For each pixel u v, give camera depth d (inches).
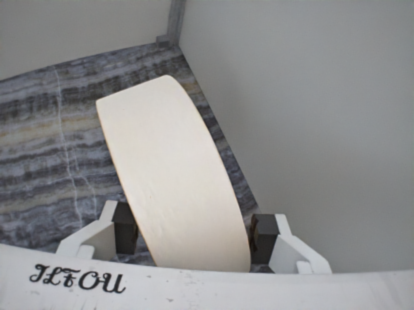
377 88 9.18
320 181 13.29
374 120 9.69
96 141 19.52
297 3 11.27
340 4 9.37
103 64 22.33
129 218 5.45
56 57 21.22
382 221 10.38
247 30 15.09
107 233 5.23
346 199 11.99
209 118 21.57
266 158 17.01
